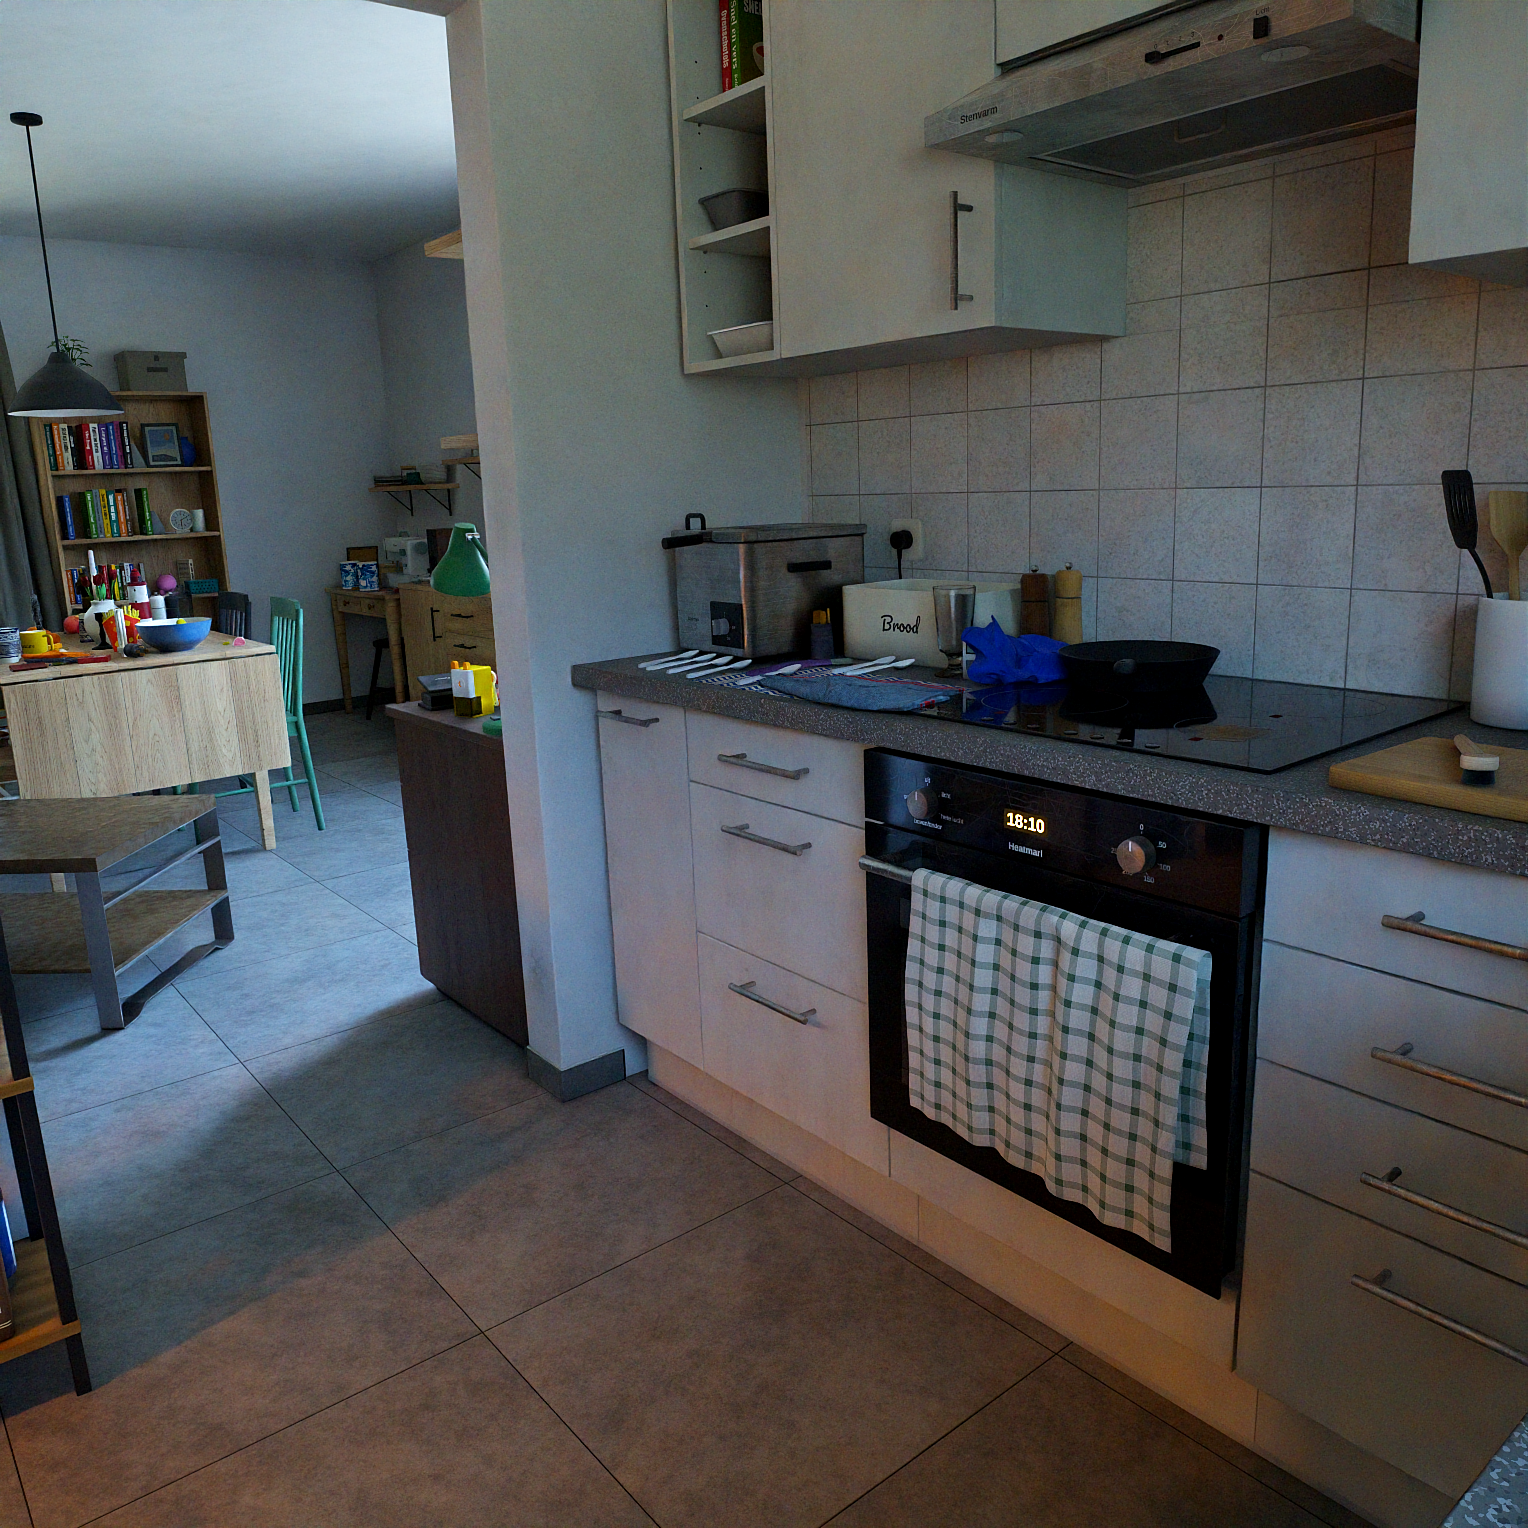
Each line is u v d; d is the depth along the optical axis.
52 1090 2.662
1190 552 1.990
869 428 2.508
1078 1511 1.482
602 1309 1.890
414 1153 2.361
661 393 2.448
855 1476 1.550
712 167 2.378
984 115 1.589
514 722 2.440
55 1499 1.548
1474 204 1.296
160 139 4.499
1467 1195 1.229
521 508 2.289
